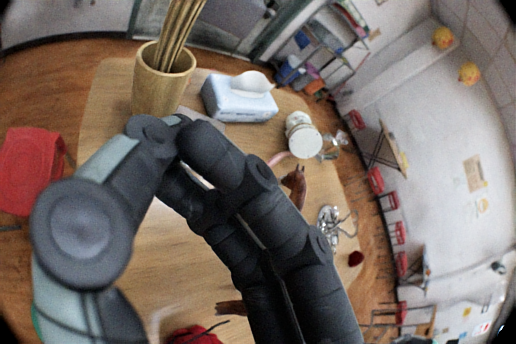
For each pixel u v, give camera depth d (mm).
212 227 64
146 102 229
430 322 649
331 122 2788
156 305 180
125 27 995
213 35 1879
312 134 385
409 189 2281
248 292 57
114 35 998
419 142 2087
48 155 298
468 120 1309
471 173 1345
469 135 1332
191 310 204
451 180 1660
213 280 246
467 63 892
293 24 1616
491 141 971
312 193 479
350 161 2641
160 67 217
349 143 2944
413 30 1654
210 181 55
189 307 205
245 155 59
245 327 232
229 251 62
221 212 66
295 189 231
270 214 53
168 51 183
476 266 965
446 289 1339
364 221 2214
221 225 64
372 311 1586
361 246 1933
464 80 1046
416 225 2156
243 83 351
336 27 1730
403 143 2316
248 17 1393
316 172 531
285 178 254
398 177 2435
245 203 56
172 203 60
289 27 1652
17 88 362
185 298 209
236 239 64
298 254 53
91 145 209
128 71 291
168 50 181
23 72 389
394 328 1882
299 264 52
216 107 335
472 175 1328
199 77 405
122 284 167
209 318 211
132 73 296
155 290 191
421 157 2083
